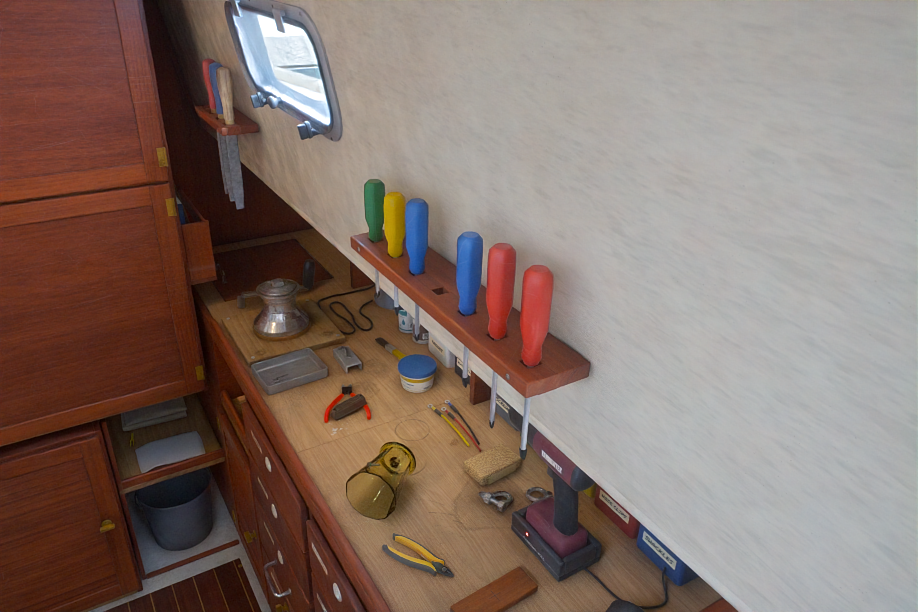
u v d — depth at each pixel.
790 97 0.383
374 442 1.440
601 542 1.216
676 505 0.653
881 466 0.430
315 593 1.374
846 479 0.459
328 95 1.013
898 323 0.381
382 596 1.091
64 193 1.581
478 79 0.653
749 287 0.465
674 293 0.533
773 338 0.464
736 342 0.496
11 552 1.856
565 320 0.694
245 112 1.548
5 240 1.562
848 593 0.500
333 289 2.052
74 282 1.676
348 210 1.175
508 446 1.439
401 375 1.594
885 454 0.424
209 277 1.873
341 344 1.779
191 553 2.279
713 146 0.443
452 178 0.785
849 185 0.374
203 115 1.557
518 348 0.697
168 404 2.307
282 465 1.430
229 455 2.006
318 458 1.392
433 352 1.739
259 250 2.288
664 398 0.600
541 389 0.655
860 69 0.344
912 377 0.387
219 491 2.533
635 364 0.618
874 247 0.375
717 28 0.405
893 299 0.378
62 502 1.876
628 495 0.726
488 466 1.347
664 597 1.118
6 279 1.596
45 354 1.710
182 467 2.086
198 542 2.308
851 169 0.369
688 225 0.491
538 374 0.656
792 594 0.556
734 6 0.390
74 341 1.734
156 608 2.092
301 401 1.559
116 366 1.817
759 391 0.496
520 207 0.681
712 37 0.411
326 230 1.353
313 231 2.445
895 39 0.324
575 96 0.541
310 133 1.109
